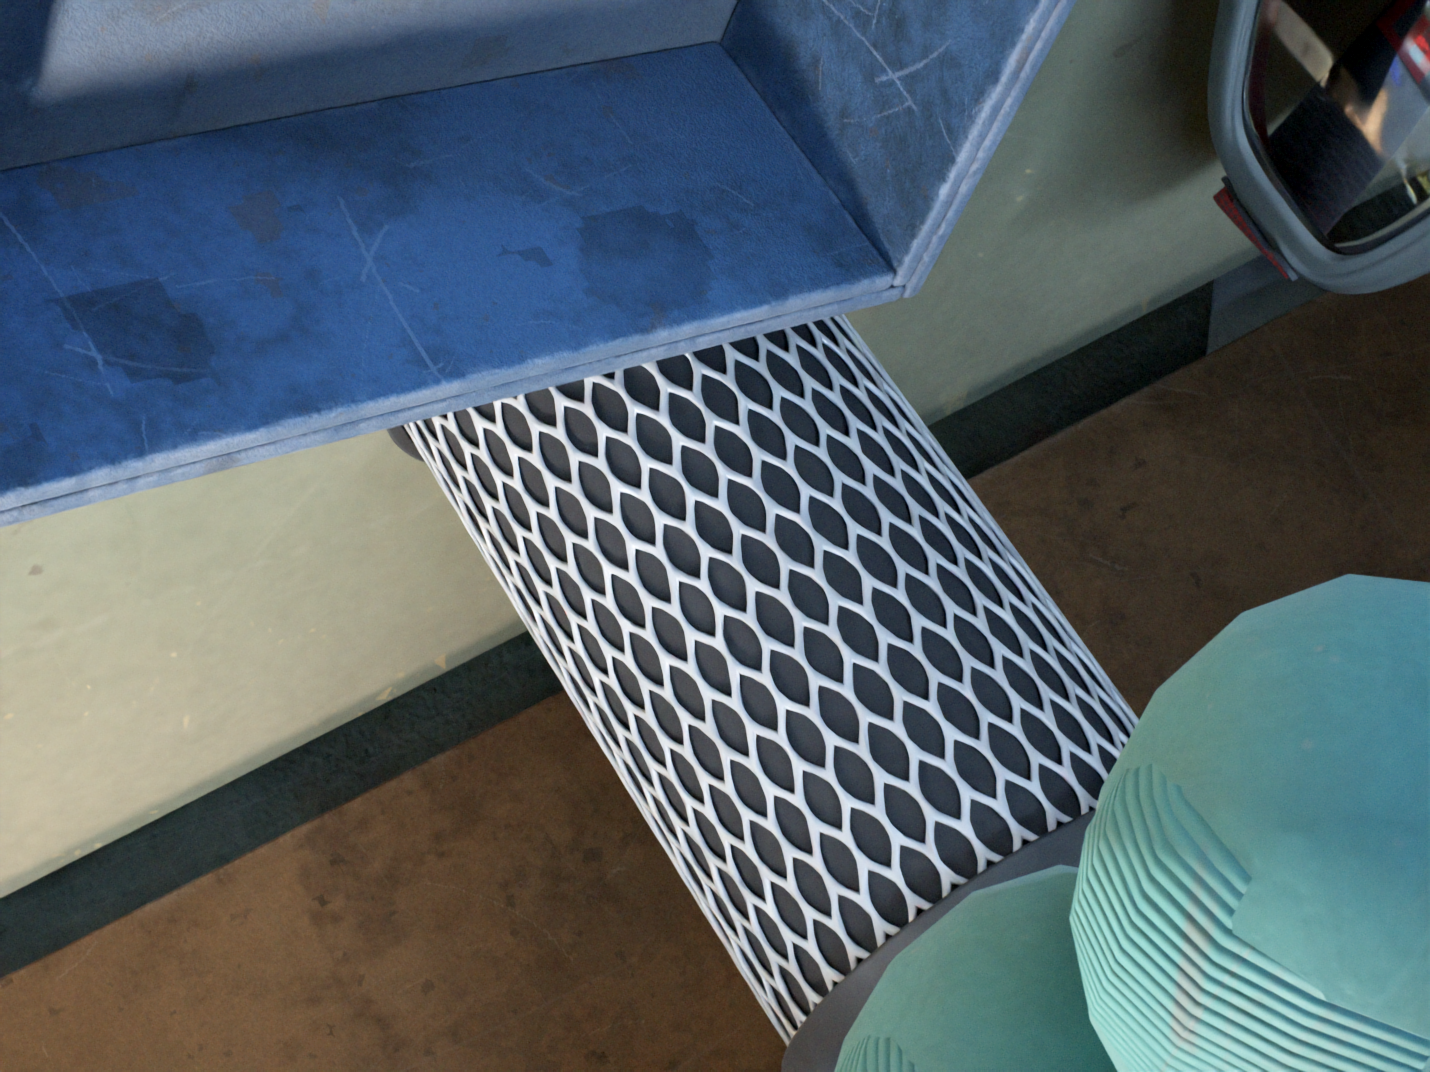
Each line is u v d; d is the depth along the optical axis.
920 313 0.440
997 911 0.084
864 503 0.320
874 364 0.345
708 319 0.303
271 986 0.419
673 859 0.327
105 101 0.285
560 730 0.442
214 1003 0.418
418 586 0.423
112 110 0.287
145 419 0.268
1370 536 0.459
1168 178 0.448
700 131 0.324
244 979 0.420
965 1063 0.080
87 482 0.262
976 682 0.307
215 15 0.283
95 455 0.263
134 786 0.426
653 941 0.423
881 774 0.301
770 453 0.322
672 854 0.328
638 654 0.322
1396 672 0.067
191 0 0.279
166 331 0.276
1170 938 0.066
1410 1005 0.064
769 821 0.306
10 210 0.280
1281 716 0.067
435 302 0.291
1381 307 0.484
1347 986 0.064
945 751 0.301
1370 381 0.475
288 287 0.286
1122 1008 0.068
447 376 0.284
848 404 0.330
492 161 0.309
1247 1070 0.066
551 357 0.291
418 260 0.294
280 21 0.290
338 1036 0.415
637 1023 0.416
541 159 0.311
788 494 0.319
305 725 0.441
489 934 0.424
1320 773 0.065
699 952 0.422
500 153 0.310
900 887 0.296
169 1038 0.415
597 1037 0.415
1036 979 0.080
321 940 0.423
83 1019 0.417
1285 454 0.468
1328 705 0.066
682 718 0.315
